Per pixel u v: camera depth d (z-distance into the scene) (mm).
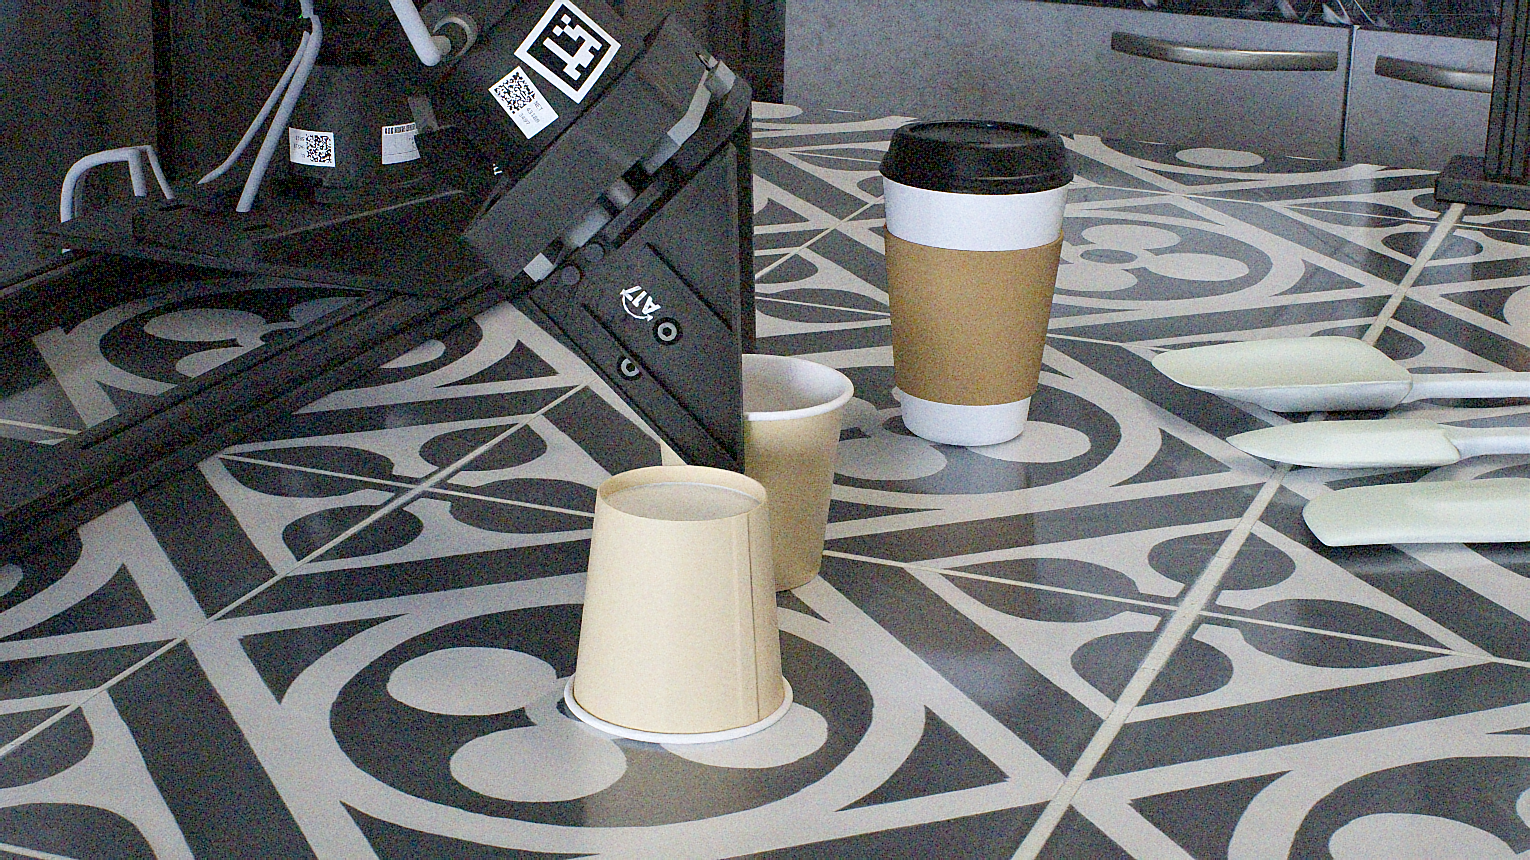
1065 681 766
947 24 1914
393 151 1129
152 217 1097
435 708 737
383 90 1119
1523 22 1330
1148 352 1080
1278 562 861
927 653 783
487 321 1097
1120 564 855
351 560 841
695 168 840
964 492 916
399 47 777
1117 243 1247
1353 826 684
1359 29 1812
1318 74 1829
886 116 1507
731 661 721
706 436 792
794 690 755
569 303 787
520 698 745
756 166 1379
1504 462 961
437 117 990
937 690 758
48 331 1067
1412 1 1781
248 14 1105
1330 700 759
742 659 723
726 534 713
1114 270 1201
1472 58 1789
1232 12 1827
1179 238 1259
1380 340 1106
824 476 822
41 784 687
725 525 713
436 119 990
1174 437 978
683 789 694
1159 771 712
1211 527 890
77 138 3043
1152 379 1046
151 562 835
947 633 798
